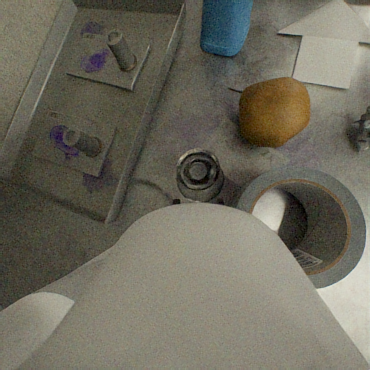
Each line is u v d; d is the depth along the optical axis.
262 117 0.125
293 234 0.158
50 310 0.109
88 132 0.201
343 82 0.165
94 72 0.210
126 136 0.198
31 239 0.207
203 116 0.188
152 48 0.207
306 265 0.122
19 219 0.214
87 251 0.192
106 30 0.223
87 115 0.211
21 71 0.226
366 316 0.141
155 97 0.189
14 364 0.079
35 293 0.113
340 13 0.173
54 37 0.222
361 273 0.145
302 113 0.116
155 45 0.207
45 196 0.196
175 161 0.187
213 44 0.184
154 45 0.207
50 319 0.106
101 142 0.195
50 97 0.226
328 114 0.166
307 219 0.158
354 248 0.110
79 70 0.215
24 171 0.218
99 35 0.217
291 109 0.115
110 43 0.169
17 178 0.219
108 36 0.171
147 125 0.191
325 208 0.130
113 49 0.174
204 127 0.186
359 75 0.165
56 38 0.225
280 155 0.169
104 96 0.210
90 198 0.196
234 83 0.186
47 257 0.200
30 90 0.215
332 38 0.172
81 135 0.165
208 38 0.180
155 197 0.186
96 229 0.194
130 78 0.200
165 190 0.185
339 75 0.166
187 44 0.203
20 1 0.200
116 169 0.195
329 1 0.179
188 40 0.203
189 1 0.210
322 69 0.170
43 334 0.097
